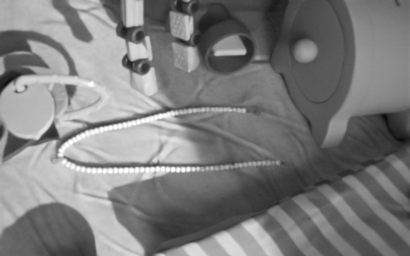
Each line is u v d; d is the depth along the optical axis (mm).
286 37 606
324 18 541
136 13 447
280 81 627
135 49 463
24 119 482
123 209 487
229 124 572
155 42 636
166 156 532
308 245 448
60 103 525
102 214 480
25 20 625
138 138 541
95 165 512
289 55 605
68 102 557
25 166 499
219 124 569
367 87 519
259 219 454
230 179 526
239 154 548
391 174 507
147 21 657
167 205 497
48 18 633
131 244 466
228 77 617
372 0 522
